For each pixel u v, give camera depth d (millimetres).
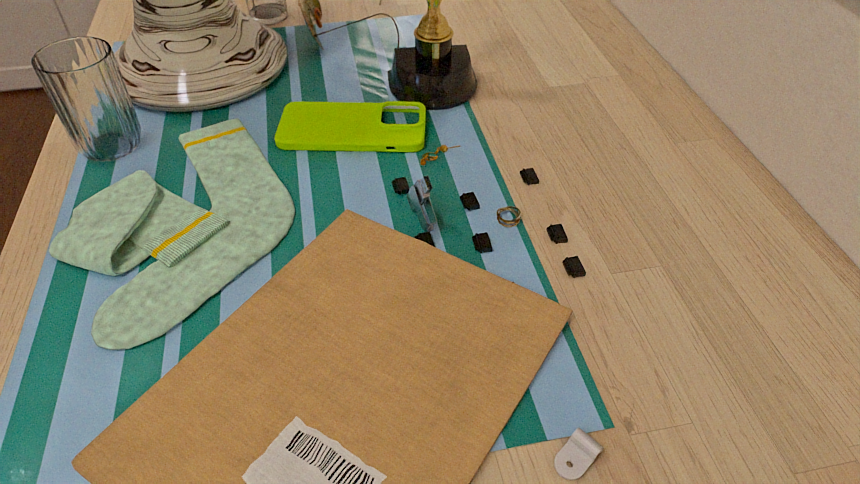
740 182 583
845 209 515
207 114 657
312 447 390
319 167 595
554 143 625
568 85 703
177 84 645
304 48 758
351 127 622
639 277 498
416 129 620
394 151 610
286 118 633
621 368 438
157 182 578
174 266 496
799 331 461
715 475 384
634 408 416
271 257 511
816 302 481
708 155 612
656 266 507
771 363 441
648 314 472
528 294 471
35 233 531
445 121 650
